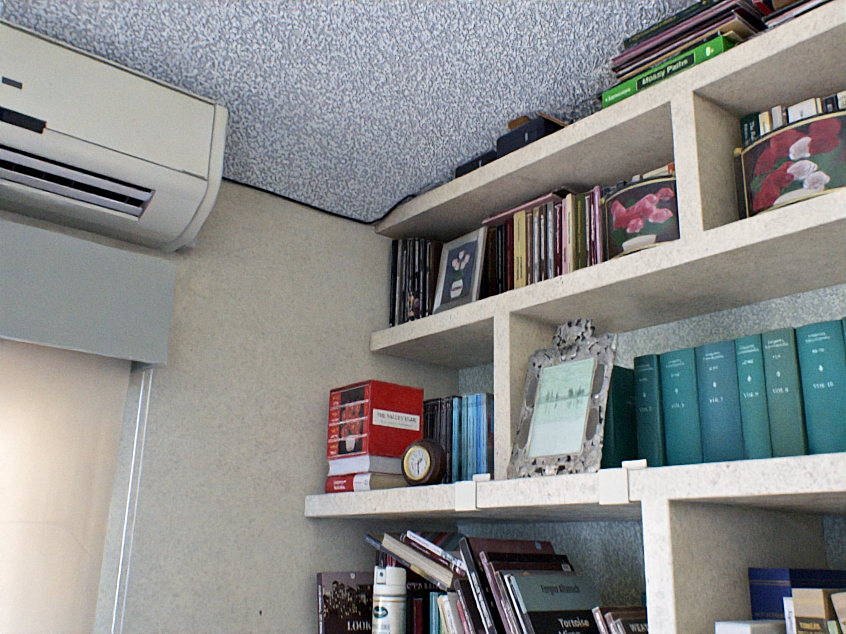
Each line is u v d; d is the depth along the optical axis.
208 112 1.656
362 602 1.822
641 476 1.210
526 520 1.815
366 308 2.085
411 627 1.733
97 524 1.528
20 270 1.439
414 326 1.946
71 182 1.540
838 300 1.510
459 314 1.833
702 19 1.540
